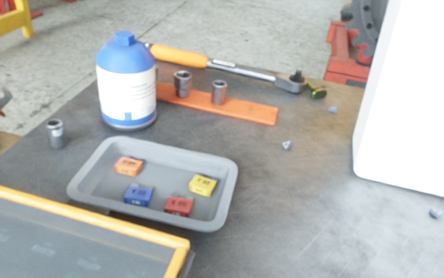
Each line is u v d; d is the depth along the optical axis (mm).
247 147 535
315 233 414
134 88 498
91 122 551
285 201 451
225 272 363
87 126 541
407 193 485
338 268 379
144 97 516
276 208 440
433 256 403
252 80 716
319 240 406
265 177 485
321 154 538
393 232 426
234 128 573
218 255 378
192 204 428
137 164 463
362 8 1958
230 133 561
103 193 429
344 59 2682
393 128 444
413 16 370
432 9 361
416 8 365
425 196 483
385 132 450
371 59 2588
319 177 495
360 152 484
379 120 443
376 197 473
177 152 476
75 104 587
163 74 702
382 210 454
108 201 396
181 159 478
